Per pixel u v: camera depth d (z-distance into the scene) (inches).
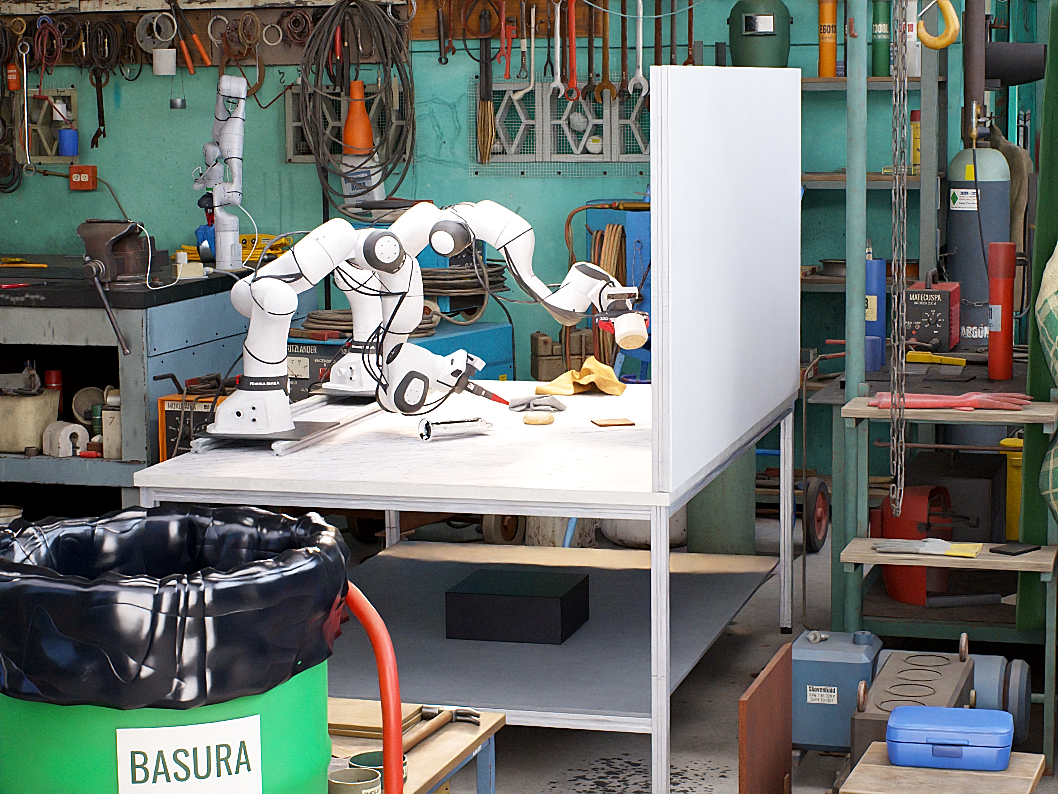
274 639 126.52
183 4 377.71
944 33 181.08
